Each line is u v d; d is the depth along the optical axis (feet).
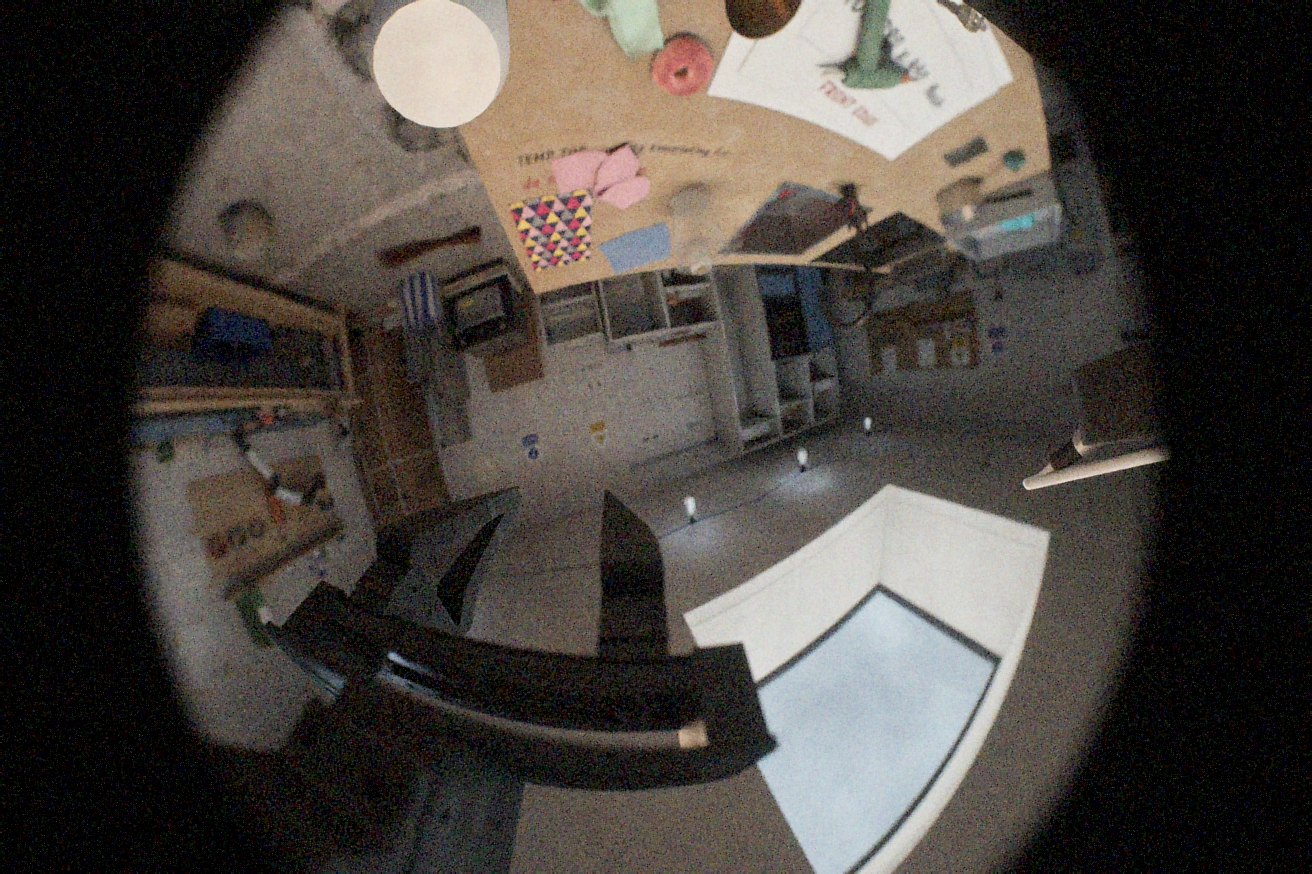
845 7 0.357
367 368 5.258
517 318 6.417
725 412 9.195
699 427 10.115
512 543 7.882
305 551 3.101
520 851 1.114
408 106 0.226
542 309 7.367
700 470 10.243
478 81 0.254
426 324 5.420
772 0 0.344
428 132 1.191
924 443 5.963
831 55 0.598
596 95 0.855
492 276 5.687
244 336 1.661
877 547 5.179
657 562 0.228
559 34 0.532
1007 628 2.034
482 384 8.029
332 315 3.642
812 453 8.437
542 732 2.320
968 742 1.147
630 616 0.202
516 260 6.179
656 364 9.437
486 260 5.622
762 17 0.396
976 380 5.094
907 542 4.542
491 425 8.254
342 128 1.248
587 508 9.388
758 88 0.870
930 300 6.041
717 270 8.244
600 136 1.109
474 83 0.254
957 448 4.877
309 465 3.833
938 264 2.874
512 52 0.540
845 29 0.451
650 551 0.238
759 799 1.350
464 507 0.318
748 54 0.684
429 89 0.222
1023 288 2.948
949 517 3.479
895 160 1.237
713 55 0.709
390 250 3.500
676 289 7.625
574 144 1.116
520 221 1.593
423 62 0.176
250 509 2.086
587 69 0.713
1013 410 3.984
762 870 0.844
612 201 1.652
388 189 2.473
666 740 2.099
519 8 0.391
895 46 0.424
